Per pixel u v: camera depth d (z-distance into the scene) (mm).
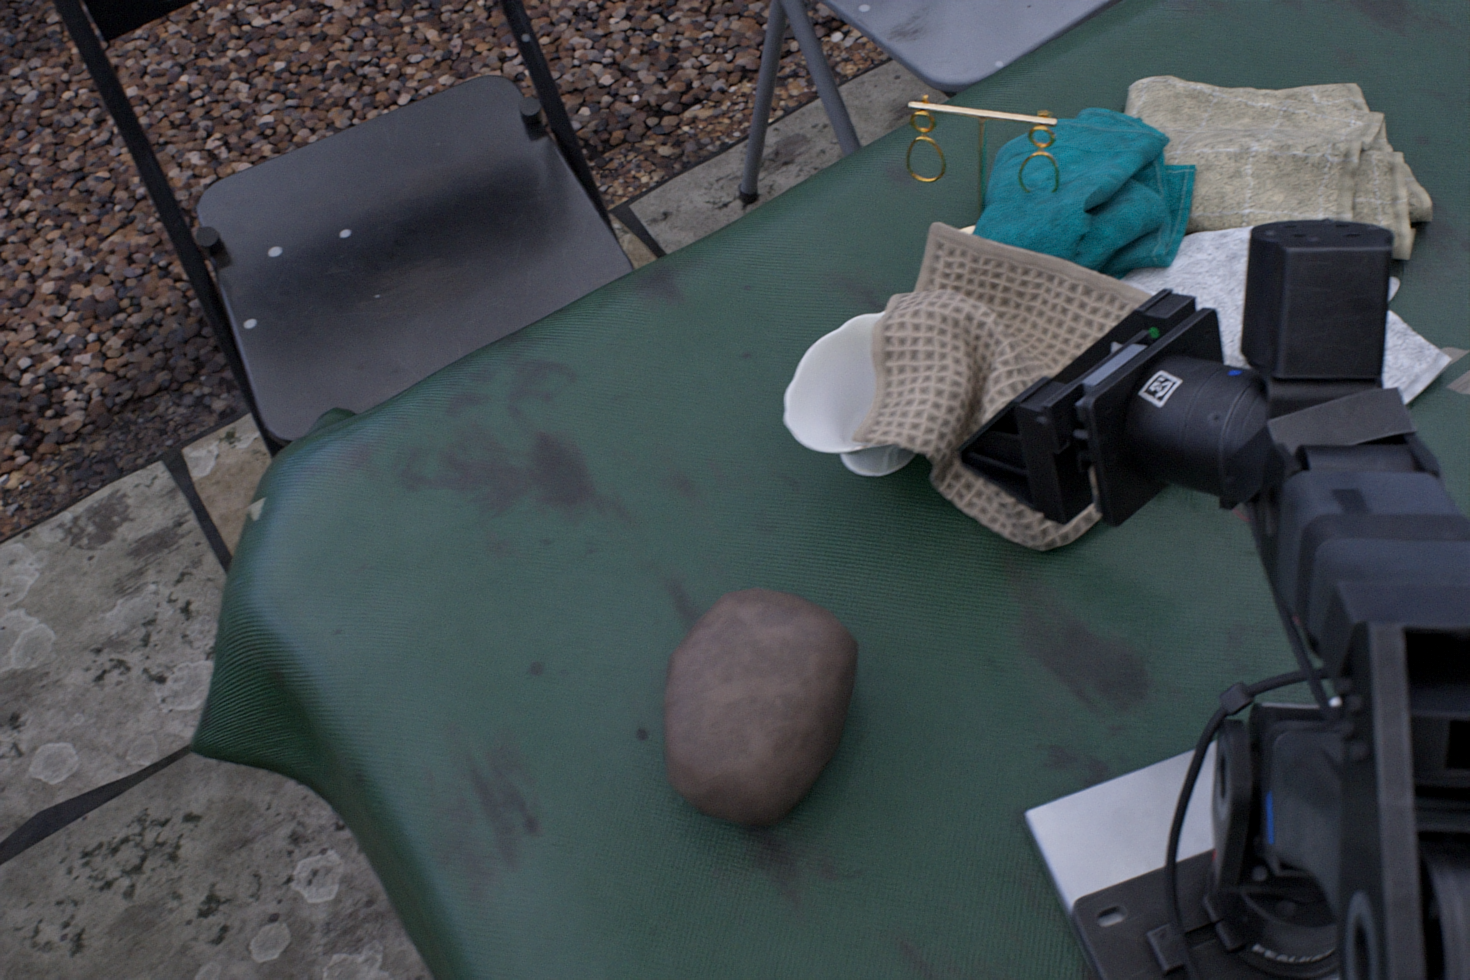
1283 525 617
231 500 1971
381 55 2428
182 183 2317
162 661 1845
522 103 1603
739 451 1002
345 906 1646
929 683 893
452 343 1458
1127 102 1111
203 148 2358
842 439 956
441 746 895
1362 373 678
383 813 894
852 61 2298
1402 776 422
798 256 1085
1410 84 1114
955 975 799
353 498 1006
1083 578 920
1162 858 801
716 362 1038
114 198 2314
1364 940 449
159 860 1701
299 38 2477
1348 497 591
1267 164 1021
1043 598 916
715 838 856
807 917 825
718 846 853
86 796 1760
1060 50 1166
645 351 1040
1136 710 869
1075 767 854
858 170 1128
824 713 830
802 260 1083
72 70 2500
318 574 976
